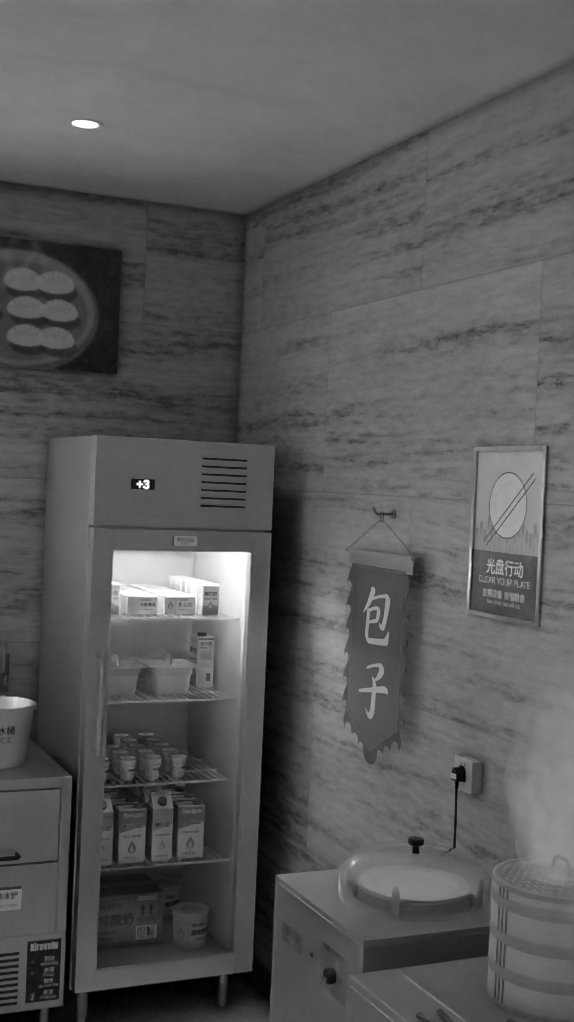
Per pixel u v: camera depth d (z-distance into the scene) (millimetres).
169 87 3367
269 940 4516
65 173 4378
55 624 4431
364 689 3815
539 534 3084
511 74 3140
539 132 3148
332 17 2813
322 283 4276
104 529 4037
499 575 3248
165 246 4798
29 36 3023
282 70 3188
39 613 4661
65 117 3693
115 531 4052
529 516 3135
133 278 4753
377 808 3811
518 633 3166
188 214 4830
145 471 4088
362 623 3839
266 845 4566
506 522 3226
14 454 4599
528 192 3184
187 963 4217
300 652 4349
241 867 4282
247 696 4264
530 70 3104
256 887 4638
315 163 4090
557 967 2291
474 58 3037
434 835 3506
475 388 3382
